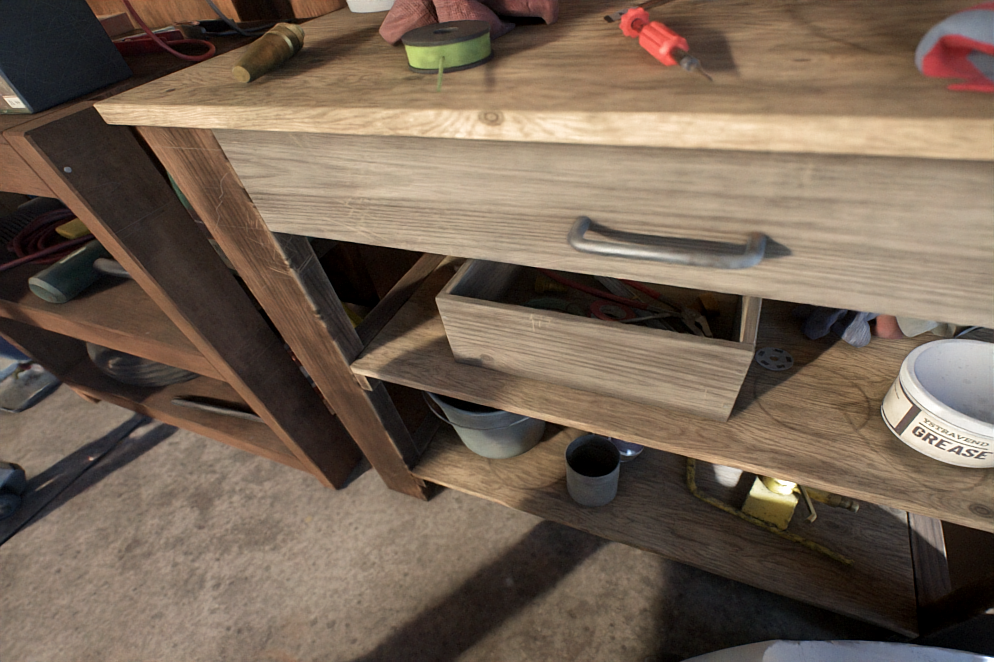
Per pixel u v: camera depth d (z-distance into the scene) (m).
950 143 0.214
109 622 0.867
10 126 0.467
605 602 0.795
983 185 0.231
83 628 0.865
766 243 0.293
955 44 0.238
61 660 0.831
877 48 0.281
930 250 0.262
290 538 0.942
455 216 0.370
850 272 0.287
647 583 0.808
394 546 0.905
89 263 0.844
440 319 0.684
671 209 0.300
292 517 0.974
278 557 0.917
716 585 0.793
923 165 0.234
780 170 0.260
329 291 0.575
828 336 0.576
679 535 0.727
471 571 0.856
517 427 0.770
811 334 0.569
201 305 0.637
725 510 0.740
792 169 0.257
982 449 0.417
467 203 0.357
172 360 0.769
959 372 0.438
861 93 0.238
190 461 1.107
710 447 0.489
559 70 0.323
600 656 0.741
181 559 0.938
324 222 0.434
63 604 0.901
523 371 0.576
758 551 0.698
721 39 0.330
